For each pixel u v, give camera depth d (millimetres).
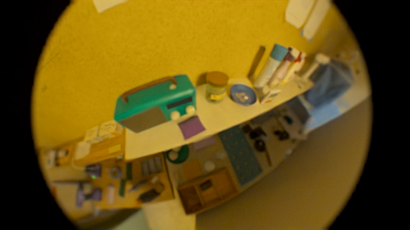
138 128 222
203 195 508
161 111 213
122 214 633
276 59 241
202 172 606
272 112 886
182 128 253
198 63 288
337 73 442
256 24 208
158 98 189
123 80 222
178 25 169
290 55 254
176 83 211
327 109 823
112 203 381
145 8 110
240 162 626
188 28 183
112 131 283
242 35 238
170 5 124
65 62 83
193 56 259
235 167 606
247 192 518
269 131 798
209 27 195
